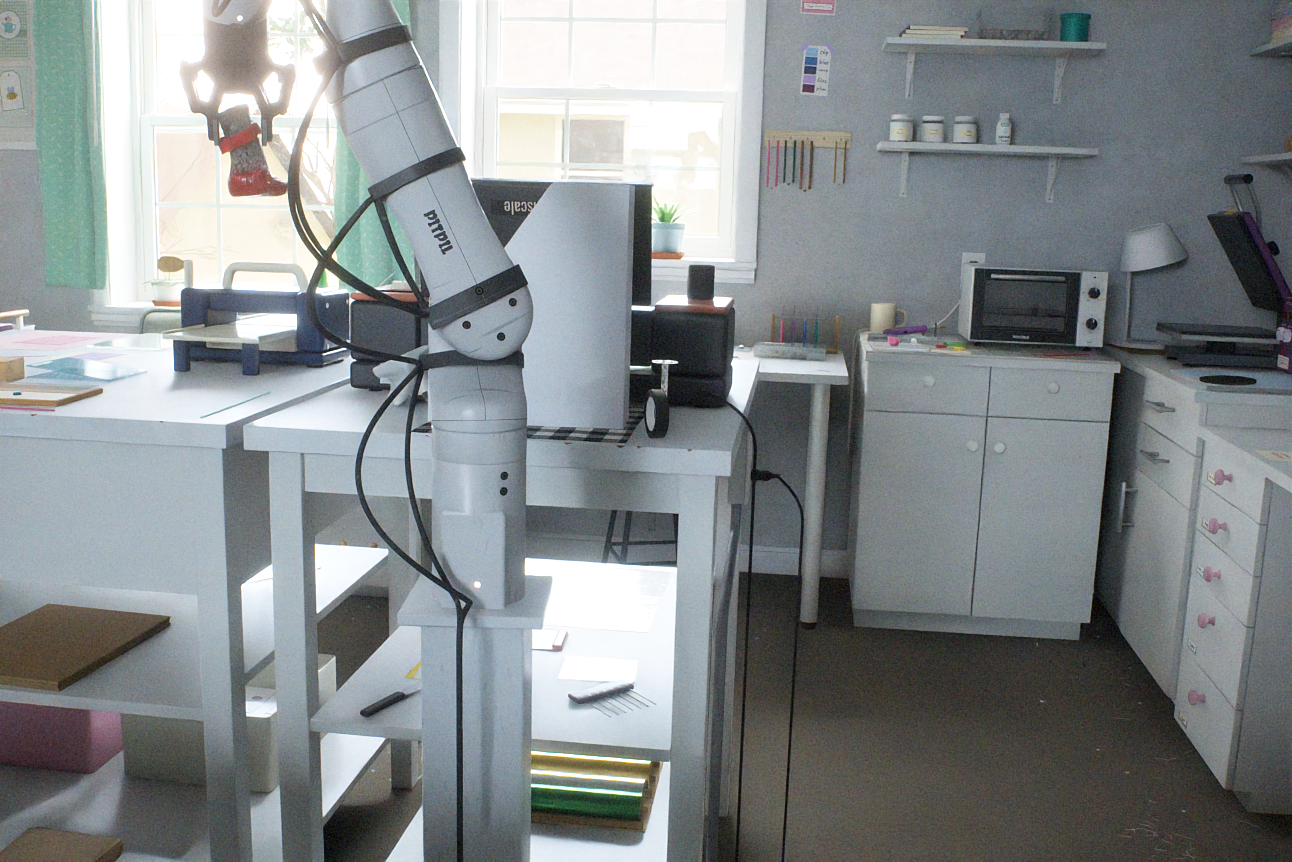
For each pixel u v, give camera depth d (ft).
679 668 5.308
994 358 11.164
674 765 5.388
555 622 6.967
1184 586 9.617
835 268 13.066
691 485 5.163
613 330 5.331
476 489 3.896
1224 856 7.801
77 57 13.343
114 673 6.013
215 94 4.841
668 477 5.203
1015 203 12.728
